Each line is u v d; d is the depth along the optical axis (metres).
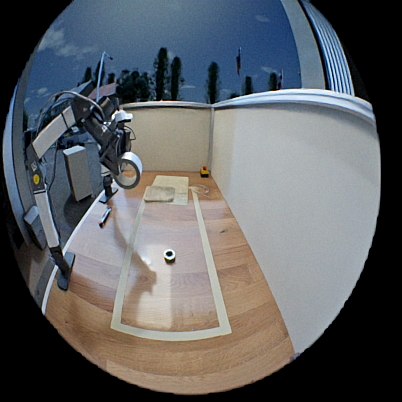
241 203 0.689
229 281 0.402
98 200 0.783
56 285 0.163
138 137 1.222
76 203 1.867
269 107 0.423
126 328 0.192
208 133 1.285
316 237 0.196
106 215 0.642
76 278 0.267
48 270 0.498
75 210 1.691
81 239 0.456
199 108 1.200
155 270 0.435
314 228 0.212
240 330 0.212
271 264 0.371
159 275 0.418
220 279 0.414
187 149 1.315
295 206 0.305
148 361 0.100
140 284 0.366
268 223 0.439
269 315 0.229
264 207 0.478
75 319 0.105
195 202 0.895
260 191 0.515
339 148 0.137
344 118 0.102
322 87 0.431
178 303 0.323
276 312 0.228
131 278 0.379
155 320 0.251
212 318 0.271
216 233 0.647
